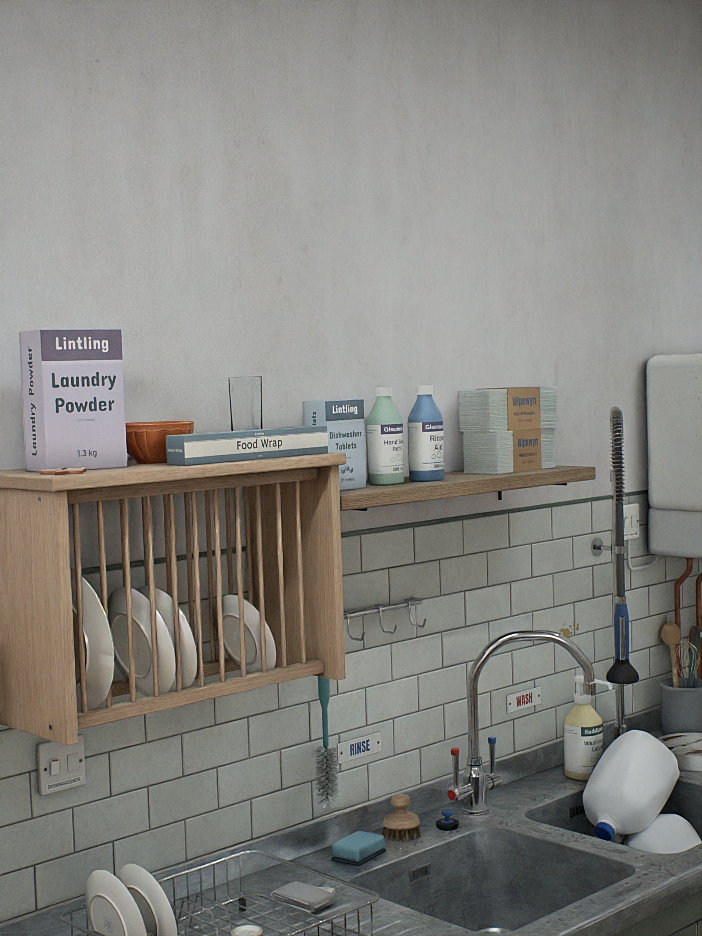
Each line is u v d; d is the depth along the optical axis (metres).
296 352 2.669
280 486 2.498
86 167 2.331
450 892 2.761
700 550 3.345
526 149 3.131
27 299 2.261
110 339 2.179
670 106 3.522
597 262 3.327
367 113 2.782
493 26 3.040
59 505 2.024
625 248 3.405
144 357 2.424
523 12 3.110
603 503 3.355
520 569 3.143
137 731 2.425
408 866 2.681
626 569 3.429
